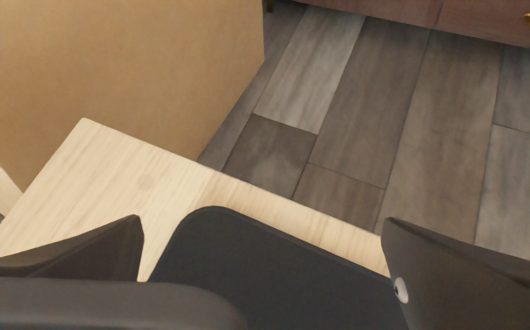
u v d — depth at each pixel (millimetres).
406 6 1188
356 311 273
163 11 856
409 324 120
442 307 99
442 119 1165
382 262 291
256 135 1231
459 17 1136
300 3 1543
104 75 771
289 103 1281
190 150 1159
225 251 310
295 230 314
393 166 1105
